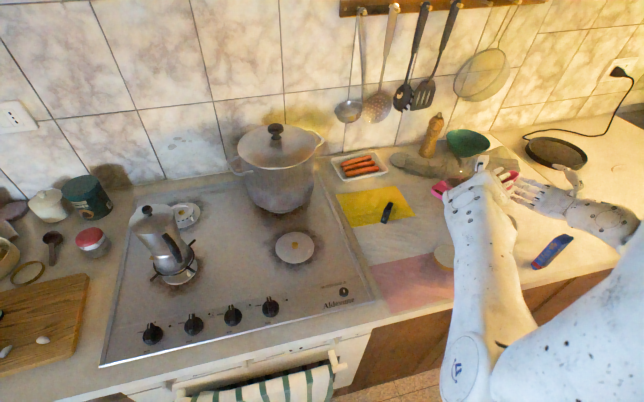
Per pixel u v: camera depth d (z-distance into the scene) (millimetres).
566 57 1026
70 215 884
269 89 859
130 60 728
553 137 1161
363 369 1041
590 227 655
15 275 744
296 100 902
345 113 954
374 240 815
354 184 976
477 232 462
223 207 900
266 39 766
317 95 907
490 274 394
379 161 1035
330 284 715
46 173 877
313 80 871
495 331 320
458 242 481
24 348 606
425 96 983
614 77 1131
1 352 592
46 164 858
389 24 774
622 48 1056
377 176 1003
